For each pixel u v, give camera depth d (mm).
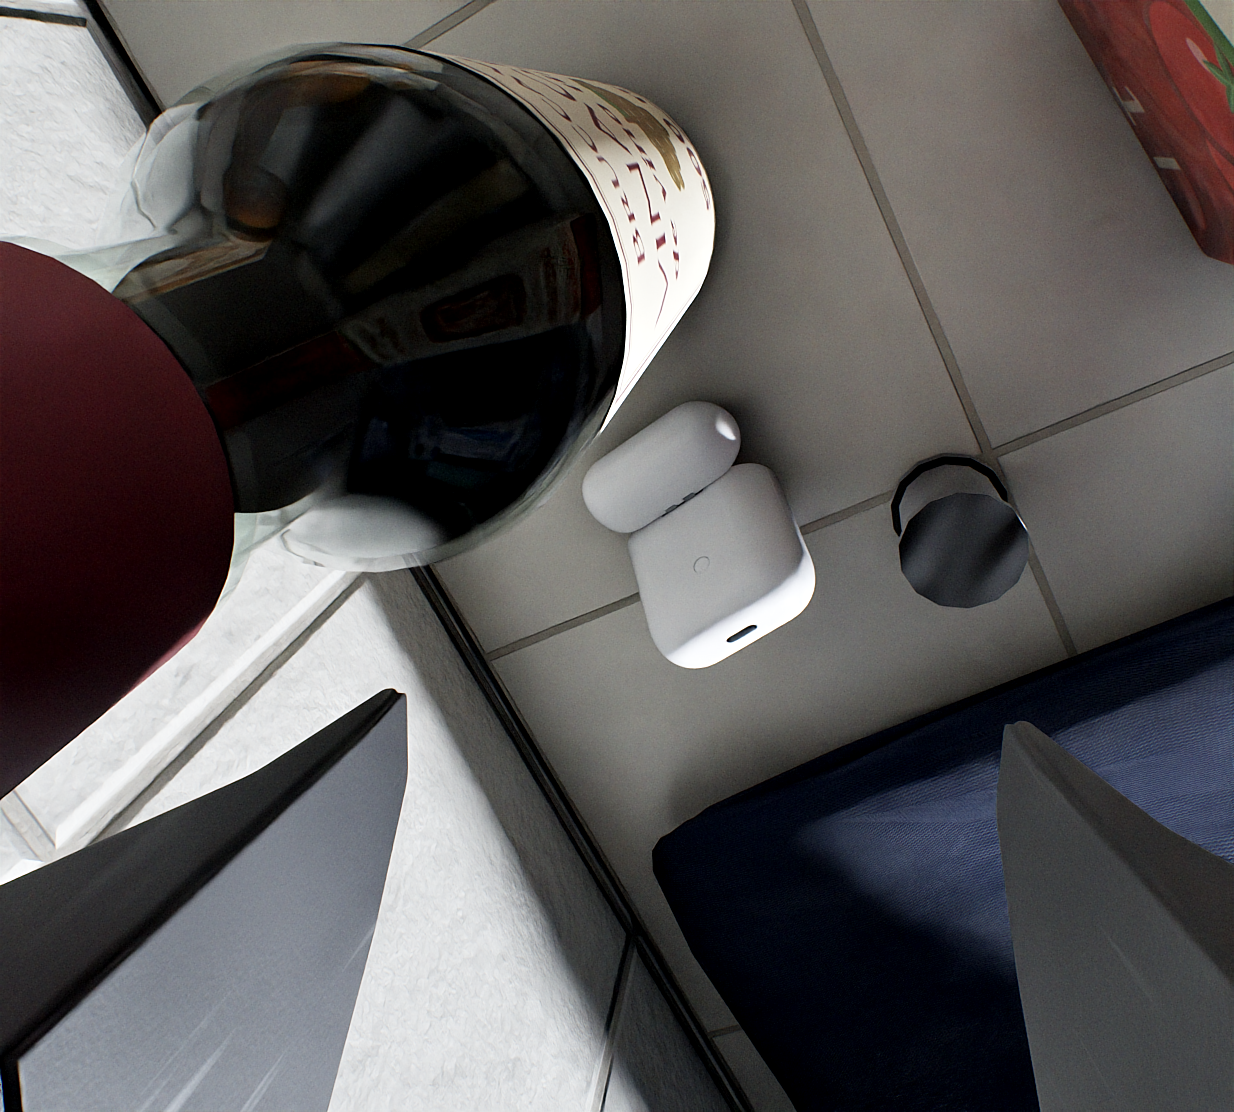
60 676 55
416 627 299
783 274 266
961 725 279
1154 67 198
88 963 73
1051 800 109
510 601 311
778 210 261
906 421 274
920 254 259
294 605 253
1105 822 99
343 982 114
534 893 301
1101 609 283
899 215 257
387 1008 228
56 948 75
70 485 56
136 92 276
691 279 204
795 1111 363
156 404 64
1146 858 92
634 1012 327
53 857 171
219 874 87
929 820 288
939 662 296
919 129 249
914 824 289
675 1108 327
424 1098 227
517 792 314
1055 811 108
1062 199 250
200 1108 86
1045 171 248
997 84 243
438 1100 231
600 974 317
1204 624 262
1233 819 282
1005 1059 324
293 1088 103
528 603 310
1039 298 258
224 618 229
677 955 347
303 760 108
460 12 256
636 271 137
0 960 73
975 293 260
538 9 253
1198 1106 79
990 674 295
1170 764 275
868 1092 335
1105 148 245
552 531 301
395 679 279
